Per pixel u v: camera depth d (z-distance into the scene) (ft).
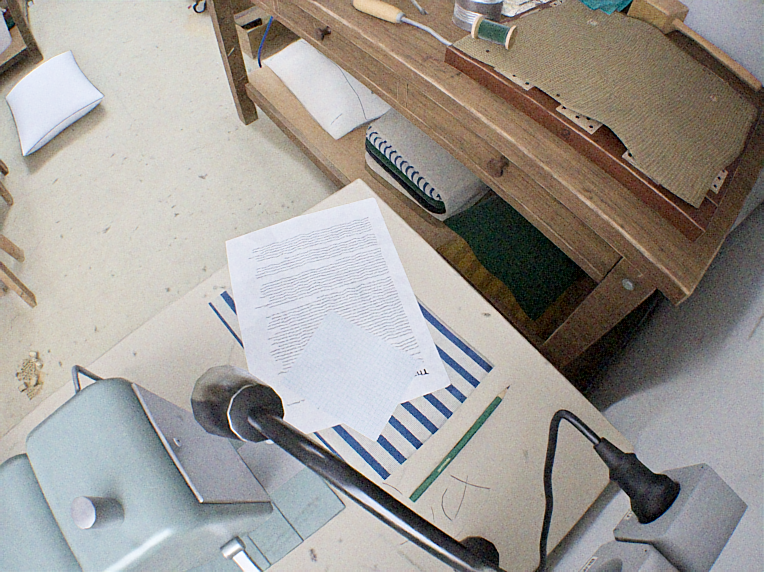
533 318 3.448
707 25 2.626
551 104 1.863
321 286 1.746
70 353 3.791
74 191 4.833
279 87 5.054
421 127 2.570
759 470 0.806
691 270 1.596
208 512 0.628
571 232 2.101
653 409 1.914
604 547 0.882
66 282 4.187
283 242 1.840
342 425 1.488
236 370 0.793
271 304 1.694
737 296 2.028
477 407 1.564
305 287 1.740
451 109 2.041
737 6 2.346
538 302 3.467
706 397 1.461
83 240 4.484
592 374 4.230
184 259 4.496
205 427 0.770
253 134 5.501
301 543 1.267
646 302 4.705
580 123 1.799
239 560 0.870
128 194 4.872
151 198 4.868
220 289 1.709
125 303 4.159
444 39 2.172
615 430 1.547
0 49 5.737
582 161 1.834
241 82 5.004
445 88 1.998
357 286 1.767
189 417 0.903
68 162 5.076
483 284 3.770
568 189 1.763
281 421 0.638
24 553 0.459
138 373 1.492
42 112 4.835
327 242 1.858
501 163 2.148
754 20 2.306
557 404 1.588
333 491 1.359
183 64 6.243
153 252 4.501
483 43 2.046
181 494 0.602
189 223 4.733
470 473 1.440
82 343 3.868
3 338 3.718
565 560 1.304
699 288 3.052
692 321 2.530
